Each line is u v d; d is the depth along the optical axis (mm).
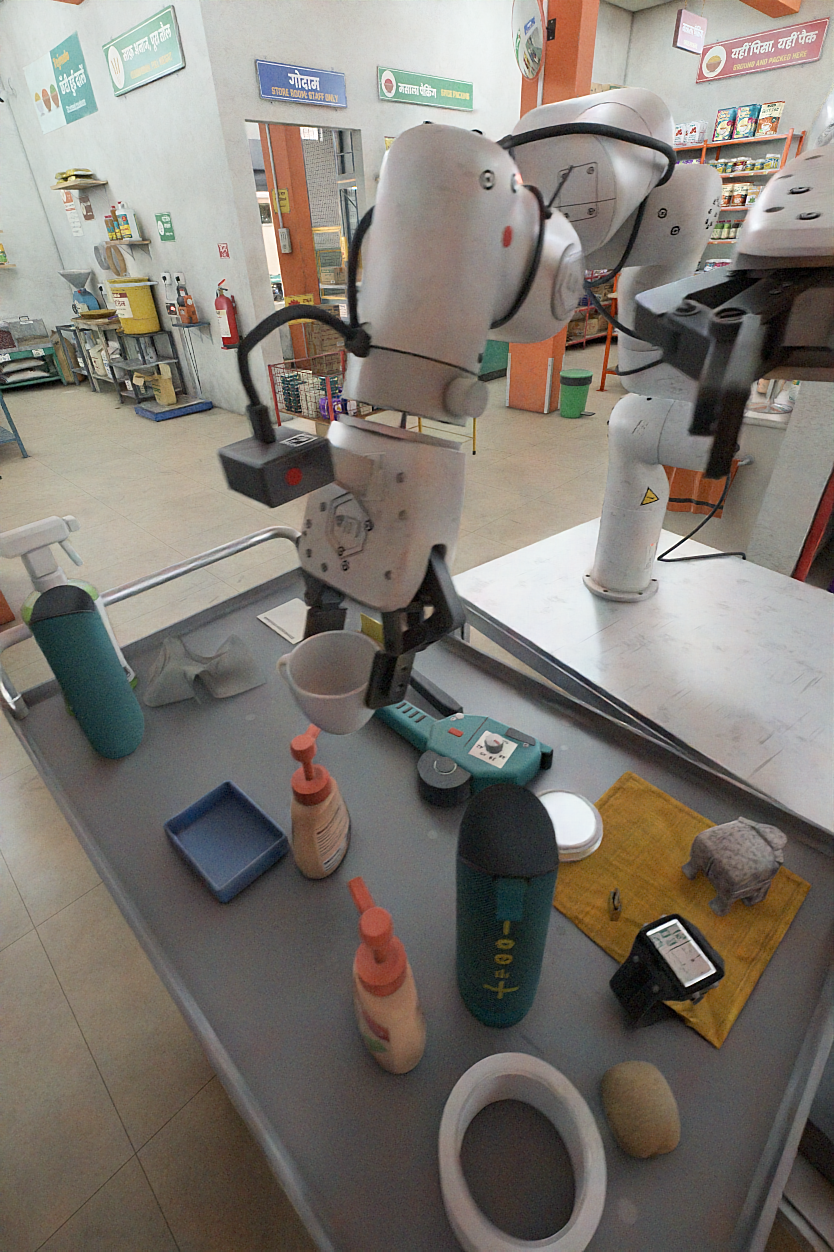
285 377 3392
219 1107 1101
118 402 6109
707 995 454
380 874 553
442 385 302
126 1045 1193
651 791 619
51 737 728
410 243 280
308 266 6454
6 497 3886
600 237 444
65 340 6820
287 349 7200
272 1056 434
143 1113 1098
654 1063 420
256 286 4555
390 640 346
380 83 4645
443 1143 351
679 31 4313
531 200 307
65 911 1440
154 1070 1154
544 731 700
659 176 489
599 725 698
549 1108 387
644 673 790
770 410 1599
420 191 273
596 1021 444
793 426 1402
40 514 3611
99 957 1343
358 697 358
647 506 860
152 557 3048
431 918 516
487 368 6032
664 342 202
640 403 805
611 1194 365
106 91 4755
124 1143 1063
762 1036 431
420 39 4759
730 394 151
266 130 5883
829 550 1790
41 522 652
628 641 851
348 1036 443
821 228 170
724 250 6745
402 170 276
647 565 924
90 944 1369
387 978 372
